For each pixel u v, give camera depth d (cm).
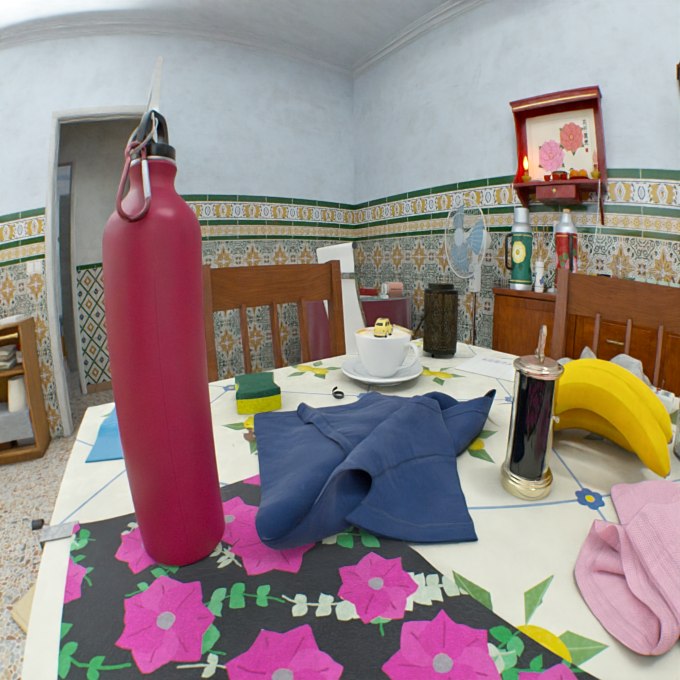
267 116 271.8
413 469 29.5
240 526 24.4
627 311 56.4
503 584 18.6
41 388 177.4
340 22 234.7
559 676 11.3
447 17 210.0
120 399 17.4
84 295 273.6
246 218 274.5
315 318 236.9
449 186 240.8
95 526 21.1
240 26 225.0
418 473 29.4
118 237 15.7
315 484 26.0
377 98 295.1
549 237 179.3
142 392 17.2
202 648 14.3
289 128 287.0
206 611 16.7
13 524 99.5
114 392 17.8
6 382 157.3
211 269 69.4
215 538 21.6
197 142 237.7
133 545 20.4
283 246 300.3
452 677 13.1
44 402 181.0
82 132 243.1
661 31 86.2
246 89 255.0
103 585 16.2
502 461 33.0
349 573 20.5
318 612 17.4
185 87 221.8
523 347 164.0
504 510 25.7
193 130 233.6
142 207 16.2
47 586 14.4
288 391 55.5
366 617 17.1
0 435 135.5
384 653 14.9
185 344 18.8
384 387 56.9
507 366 66.2
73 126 234.7
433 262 264.2
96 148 257.3
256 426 41.5
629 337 55.5
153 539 18.8
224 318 274.2
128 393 17.1
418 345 86.7
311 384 58.8
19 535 95.5
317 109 301.7
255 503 27.3
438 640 15.3
